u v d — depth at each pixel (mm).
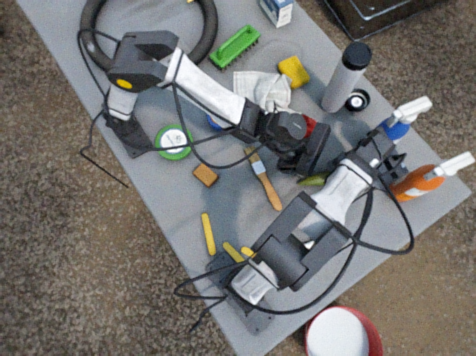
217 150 937
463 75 1853
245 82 1001
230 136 950
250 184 907
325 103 935
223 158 930
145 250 1573
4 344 1463
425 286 1522
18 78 1854
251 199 894
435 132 1751
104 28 1062
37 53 1903
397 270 1543
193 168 921
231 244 858
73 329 1474
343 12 1887
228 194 898
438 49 1904
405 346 1450
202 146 941
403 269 1545
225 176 914
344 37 1933
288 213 462
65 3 1091
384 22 1876
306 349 1215
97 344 1456
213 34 1014
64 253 1571
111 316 1488
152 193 900
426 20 1964
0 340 1468
